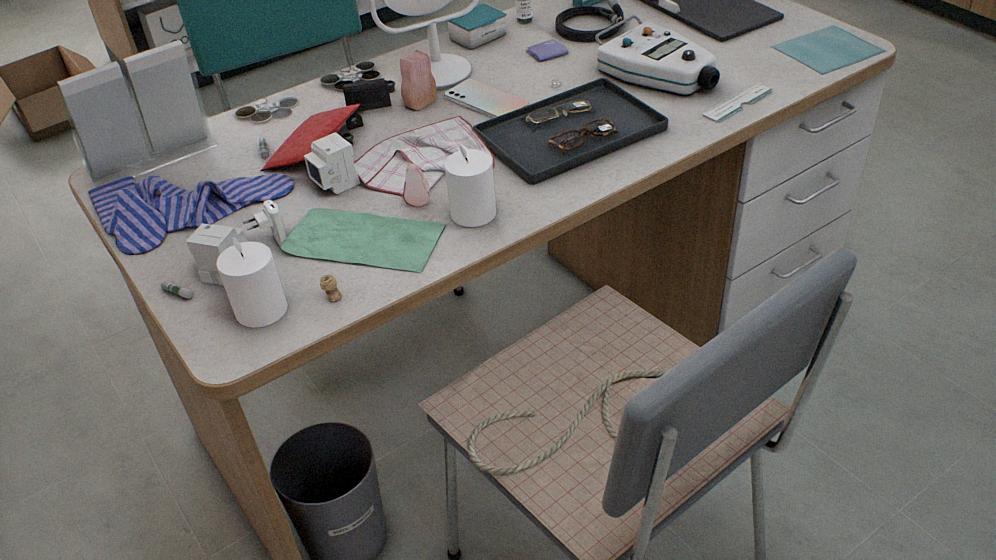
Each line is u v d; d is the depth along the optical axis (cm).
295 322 127.6
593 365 154.7
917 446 195.4
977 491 185.8
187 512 193.1
